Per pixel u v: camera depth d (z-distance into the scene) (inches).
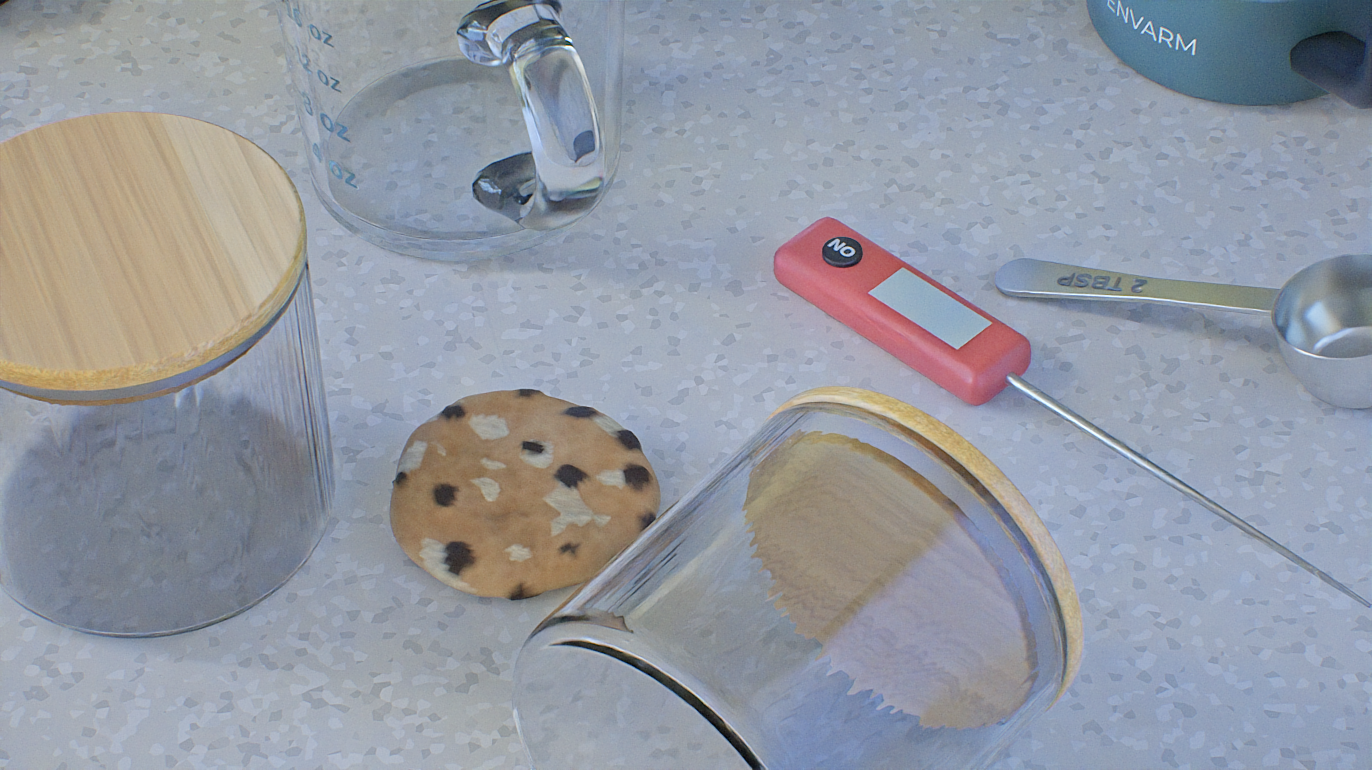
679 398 37.78
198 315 32.96
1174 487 36.30
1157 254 39.34
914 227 39.75
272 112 41.46
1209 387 37.76
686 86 41.68
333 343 38.51
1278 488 36.63
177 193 34.26
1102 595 35.56
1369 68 38.45
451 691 34.77
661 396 37.80
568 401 37.27
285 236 33.77
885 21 42.53
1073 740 34.17
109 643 35.32
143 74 42.03
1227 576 35.72
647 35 42.41
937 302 37.98
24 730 34.50
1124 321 38.54
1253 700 34.50
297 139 41.09
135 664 35.11
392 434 37.45
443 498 36.05
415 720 34.51
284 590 35.81
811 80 41.72
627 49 42.22
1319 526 36.22
